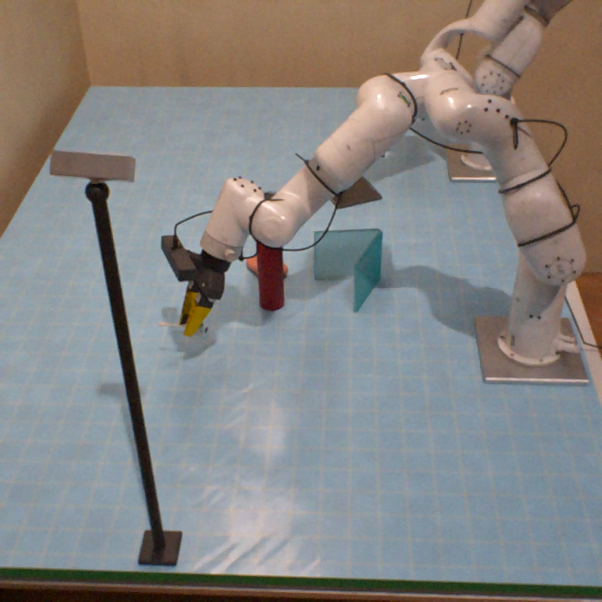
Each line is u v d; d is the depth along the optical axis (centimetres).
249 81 302.3
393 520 142.1
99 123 260.3
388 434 157.4
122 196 226.0
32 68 251.1
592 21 283.4
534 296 161.4
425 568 134.7
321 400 164.7
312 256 202.9
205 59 298.5
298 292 191.8
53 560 137.0
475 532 140.0
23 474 151.2
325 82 301.0
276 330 181.5
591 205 323.6
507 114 140.1
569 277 149.7
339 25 288.9
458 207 219.1
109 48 298.1
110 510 144.7
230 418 161.3
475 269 197.7
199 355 175.5
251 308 187.5
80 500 146.4
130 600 228.0
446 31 206.1
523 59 205.7
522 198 142.7
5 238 211.0
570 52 289.9
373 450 154.4
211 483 148.9
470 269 197.7
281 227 148.4
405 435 157.1
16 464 153.1
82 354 176.3
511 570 134.2
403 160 239.1
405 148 244.7
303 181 157.0
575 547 137.4
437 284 193.4
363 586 134.7
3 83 230.7
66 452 155.1
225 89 278.4
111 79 304.8
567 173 316.3
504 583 132.6
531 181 142.5
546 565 134.8
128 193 227.2
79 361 174.6
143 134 254.1
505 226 211.8
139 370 172.2
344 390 166.7
